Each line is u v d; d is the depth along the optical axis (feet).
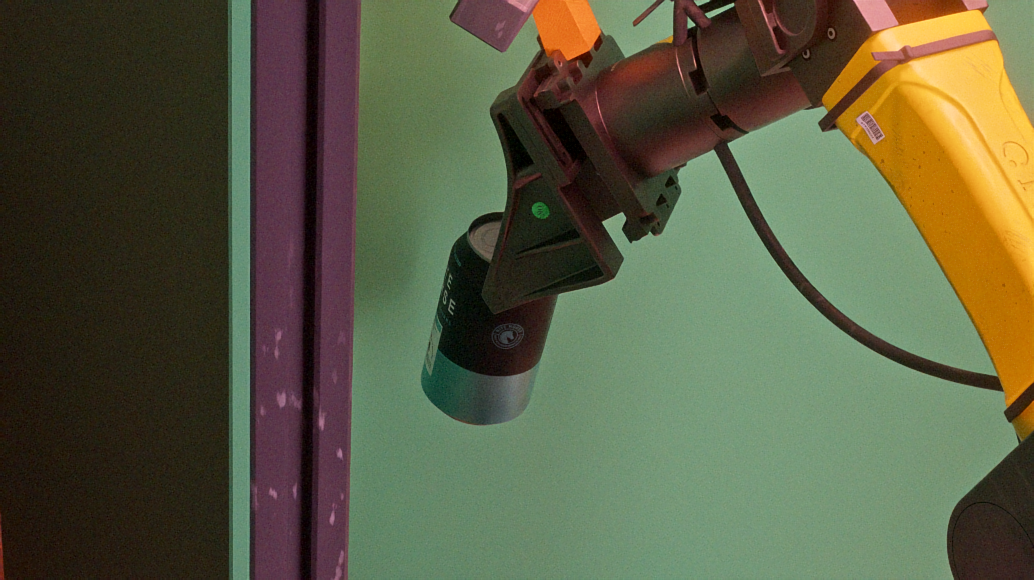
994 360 3.479
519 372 4.222
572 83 3.878
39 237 3.636
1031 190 3.454
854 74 3.559
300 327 2.369
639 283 4.830
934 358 5.135
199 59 2.328
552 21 3.906
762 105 3.832
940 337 5.115
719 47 3.827
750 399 5.039
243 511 2.417
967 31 3.574
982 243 3.458
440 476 4.892
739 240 4.856
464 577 5.022
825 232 4.909
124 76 2.753
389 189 4.570
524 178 3.914
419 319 4.715
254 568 2.451
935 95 3.495
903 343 5.093
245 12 2.183
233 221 2.272
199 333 2.471
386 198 4.576
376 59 4.443
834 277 4.965
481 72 4.519
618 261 3.967
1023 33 4.840
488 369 4.197
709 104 3.846
